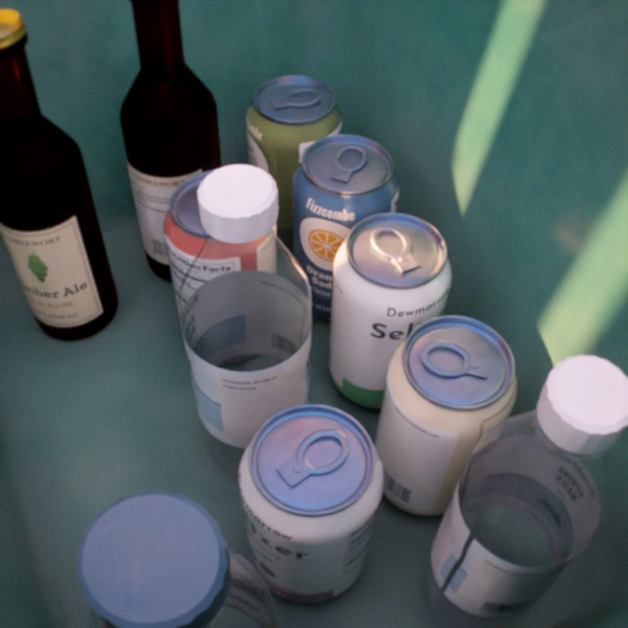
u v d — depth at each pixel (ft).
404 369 1.168
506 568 0.993
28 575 1.282
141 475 1.474
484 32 1.321
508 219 1.425
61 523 1.399
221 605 0.704
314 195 1.454
